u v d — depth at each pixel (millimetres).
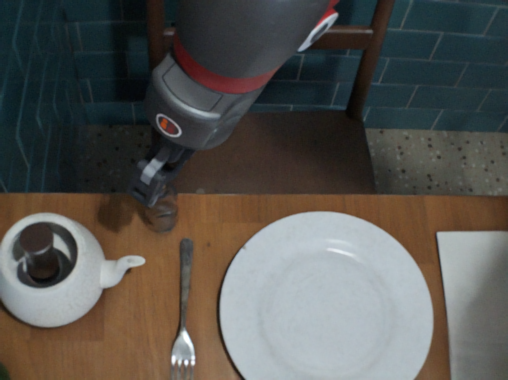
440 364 760
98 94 1606
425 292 778
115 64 1505
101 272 724
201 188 1160
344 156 1217
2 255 686
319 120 1247
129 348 736
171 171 618
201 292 774
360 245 801
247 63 444
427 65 1557
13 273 747
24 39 1023
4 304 705
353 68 1562
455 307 786
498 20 1410
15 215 794
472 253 819
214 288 778
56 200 808
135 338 742
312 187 1182
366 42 1096
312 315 763
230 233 811
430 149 1796
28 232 676
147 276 776
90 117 1693
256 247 785
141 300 762
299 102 1680
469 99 1690
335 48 1104
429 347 769
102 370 721
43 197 808
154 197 654
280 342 745
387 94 1661
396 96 1671
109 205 812
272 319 757
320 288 779
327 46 1097
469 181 1763
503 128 1822
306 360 739
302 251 797
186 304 755
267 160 1198
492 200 868
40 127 1173
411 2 1362
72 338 734
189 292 773
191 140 510
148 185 593
